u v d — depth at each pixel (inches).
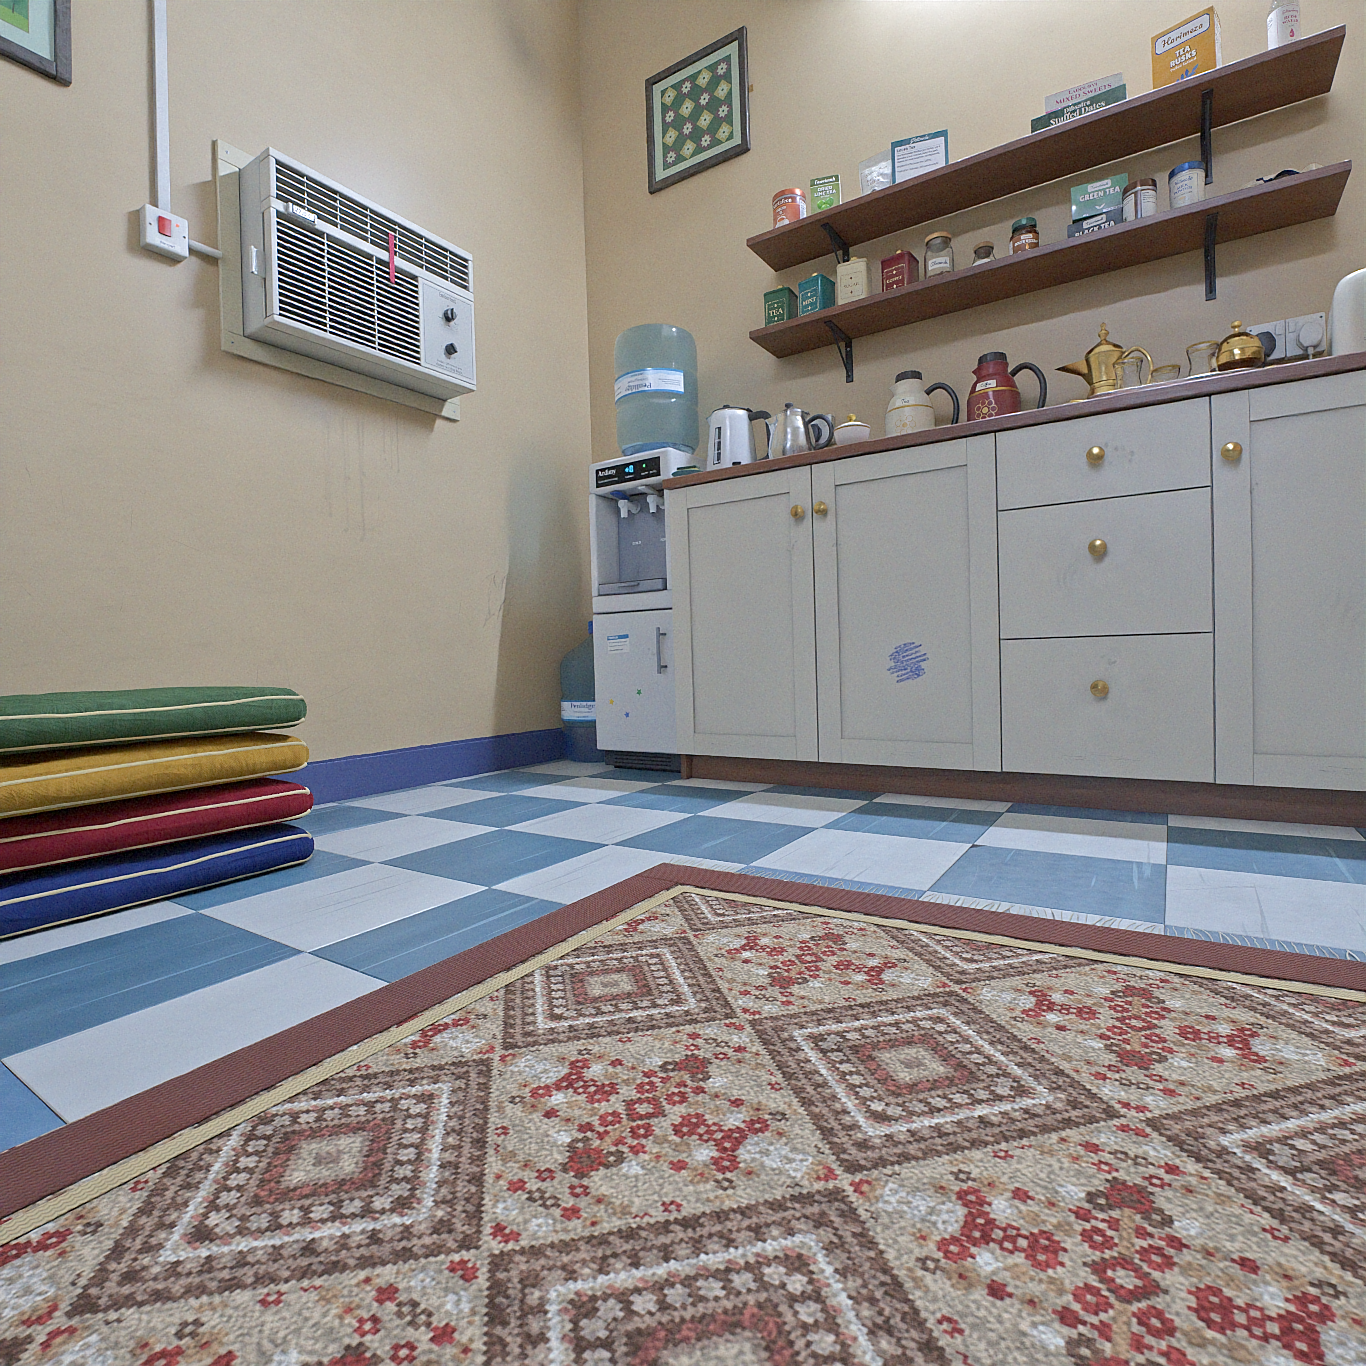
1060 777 64.18
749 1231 17.68
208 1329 15.22
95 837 41.77
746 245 87.52
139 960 35.63
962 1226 17.58
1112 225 69.86
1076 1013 27.72
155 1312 15.63
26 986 32.78
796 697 75.57
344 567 78.43
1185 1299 15.24
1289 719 53.95
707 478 79.63
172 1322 15.38
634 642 89.62
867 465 70.47
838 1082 23.83
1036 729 63.28
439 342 81.61
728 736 80.19
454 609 90.47
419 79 86.30
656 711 88.24
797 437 76.76
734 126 95.99
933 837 55.08
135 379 62.30
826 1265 16.59
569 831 60.64
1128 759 59.57
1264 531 54.30
